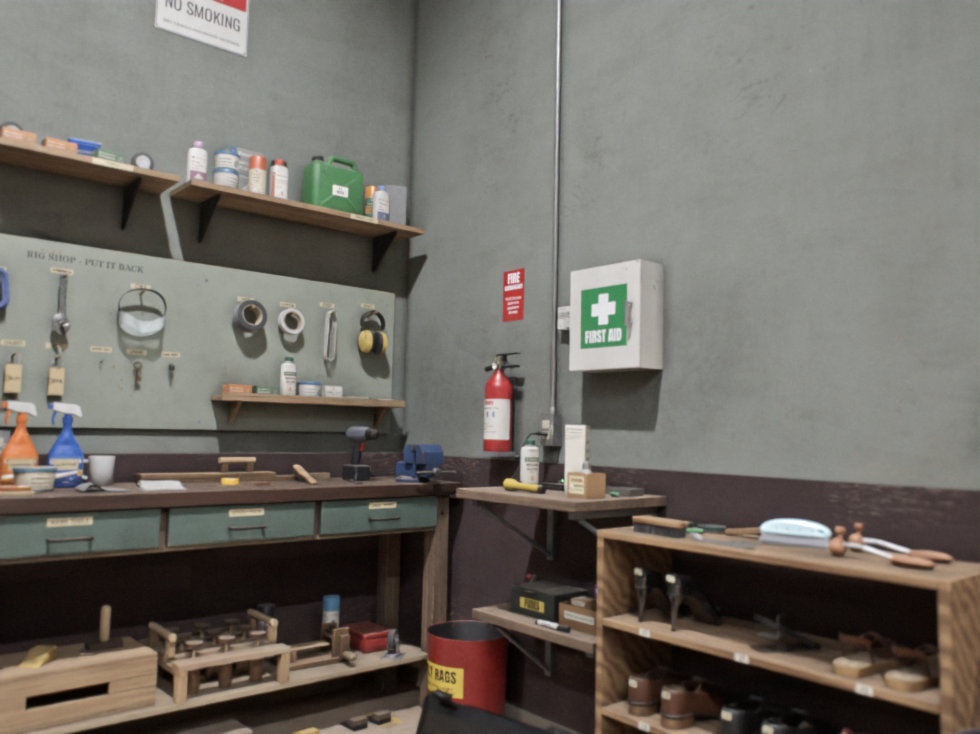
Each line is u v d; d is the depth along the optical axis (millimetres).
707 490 2423
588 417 2813
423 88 3738
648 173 2689
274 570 3224
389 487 3024
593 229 2860
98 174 2774
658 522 2207
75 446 2603
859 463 2088
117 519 2411
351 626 3263
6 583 2622
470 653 2793
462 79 3514
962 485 1902
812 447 2188
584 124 2931
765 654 1922
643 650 2361
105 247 2876
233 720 2771
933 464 1953
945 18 2006
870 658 1845
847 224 2159
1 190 2673
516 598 2655
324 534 2855
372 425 3540
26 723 2268
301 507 2802
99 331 2832
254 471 3143
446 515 3229
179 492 2520
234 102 3218
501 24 3336
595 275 2676
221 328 3119
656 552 2422
